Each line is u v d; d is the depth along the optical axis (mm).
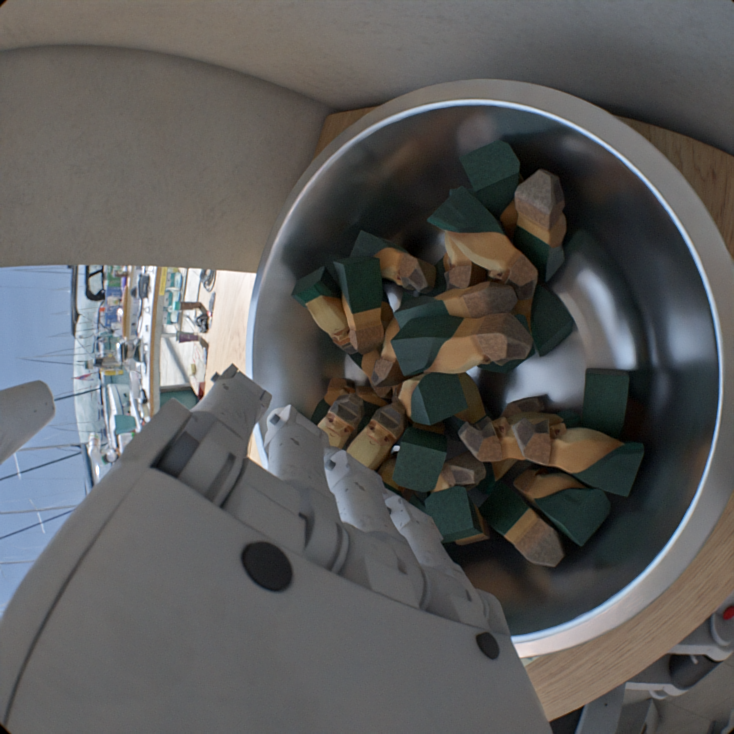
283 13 153
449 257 215
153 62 203
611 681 144
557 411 207
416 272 227
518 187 149
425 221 262
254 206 381
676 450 104
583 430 152
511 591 165
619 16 64
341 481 86
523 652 117
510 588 169
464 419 223
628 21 64
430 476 193
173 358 4467
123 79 194
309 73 271
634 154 81
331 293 252
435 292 242
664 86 96
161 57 205
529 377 221
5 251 189
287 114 342
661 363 138
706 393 81
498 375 239
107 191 253
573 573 138
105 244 278
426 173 211
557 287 203
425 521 95
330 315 256
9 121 121
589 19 81
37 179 185
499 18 117
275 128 343
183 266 356
